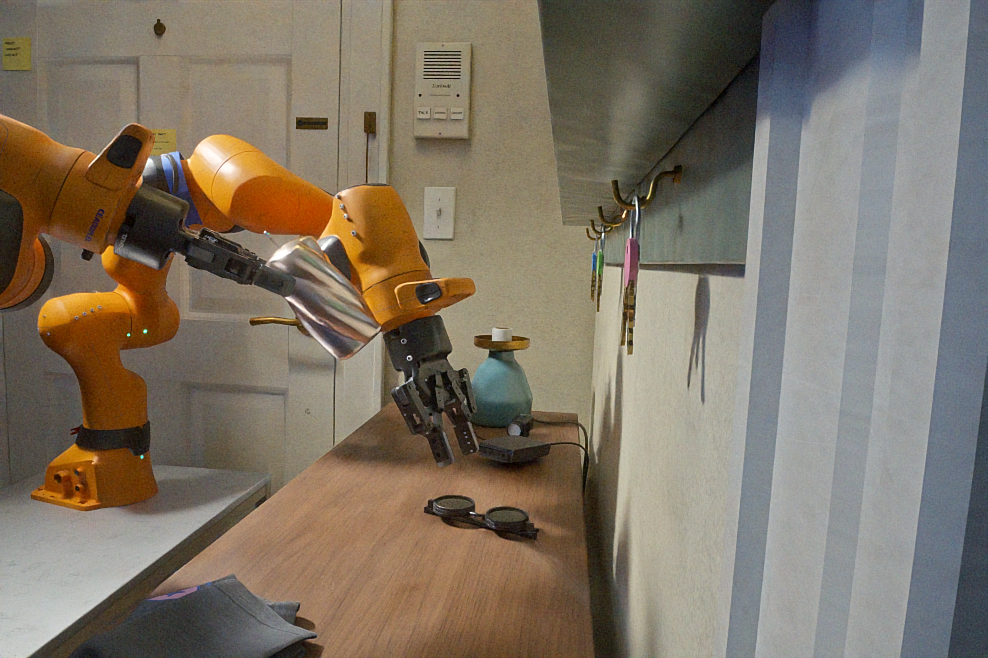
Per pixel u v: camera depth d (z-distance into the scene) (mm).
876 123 113
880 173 112
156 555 1033
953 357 86
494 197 1469
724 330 283
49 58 1550
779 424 163
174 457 1617
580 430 1501
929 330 90
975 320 84
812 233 138
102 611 895
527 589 648
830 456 123
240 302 1564
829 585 122
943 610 88
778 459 162
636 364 612
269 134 1513
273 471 1600
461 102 1434
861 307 116
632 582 554
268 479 1436
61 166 598
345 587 637
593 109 286
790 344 158
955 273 85
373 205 798
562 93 261
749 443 169
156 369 1598
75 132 1564
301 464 1582
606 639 766
